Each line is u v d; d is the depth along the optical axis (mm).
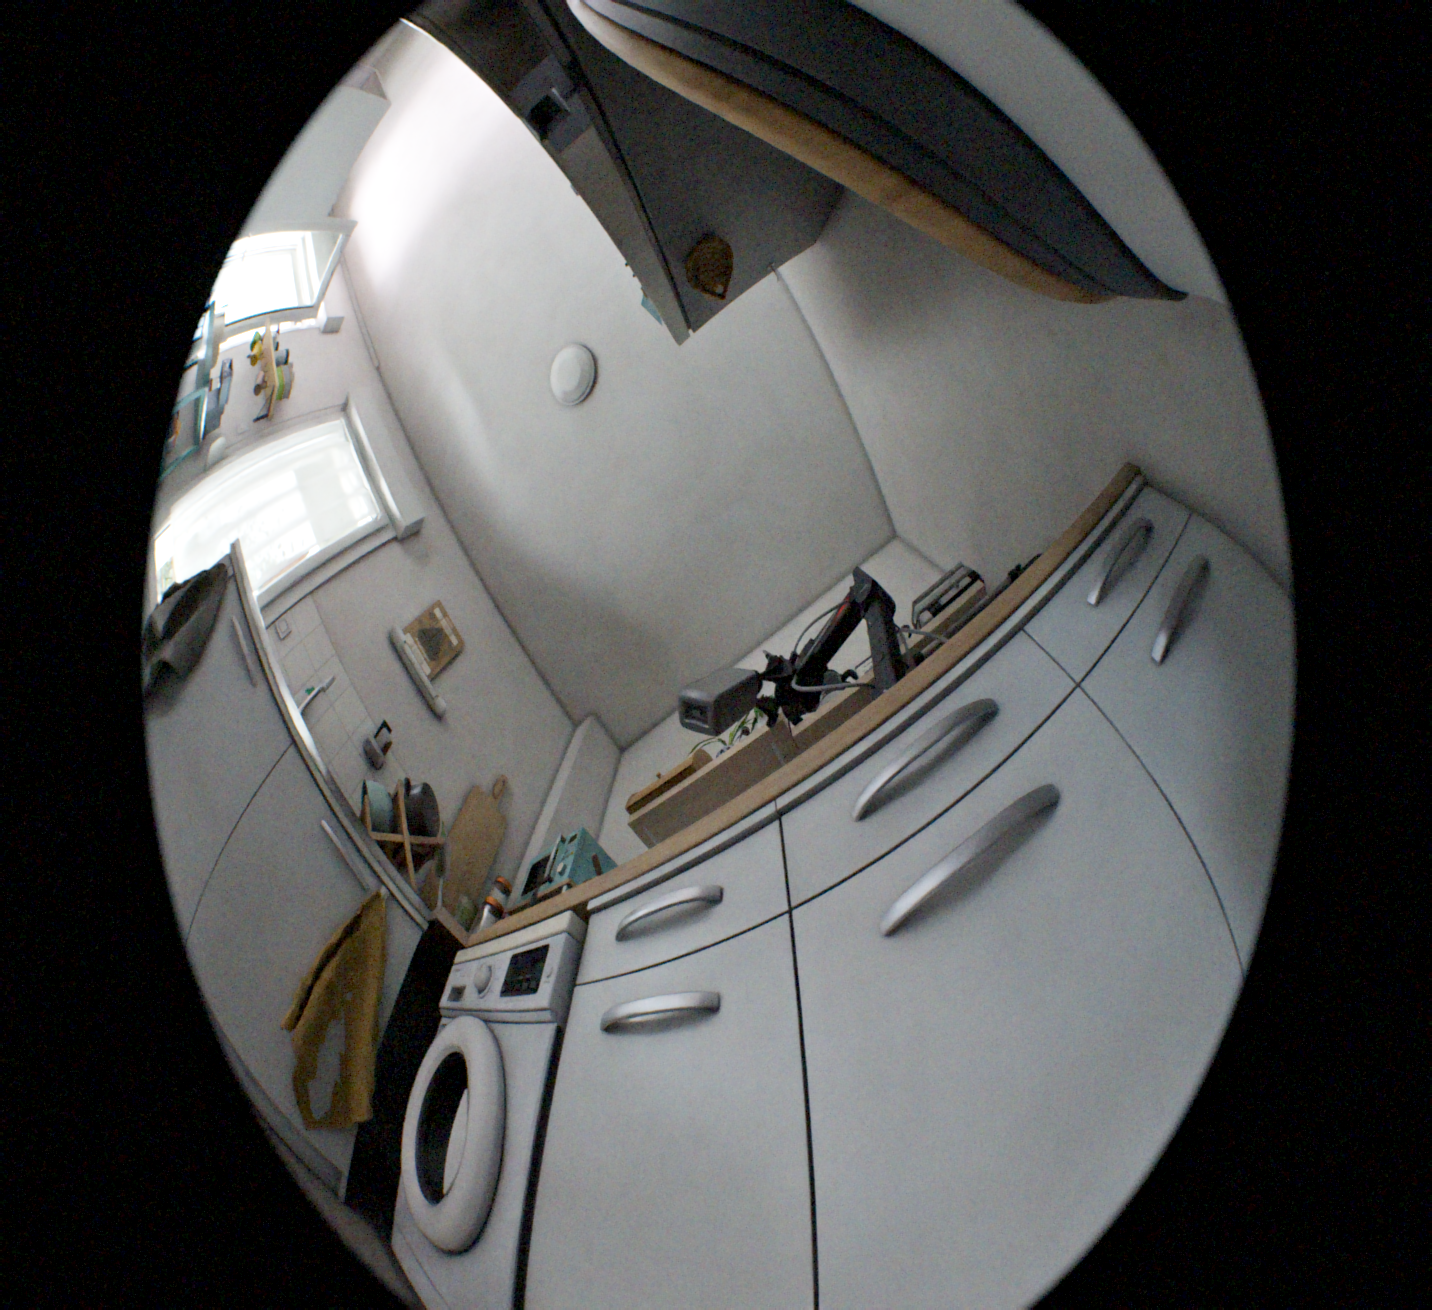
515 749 2029
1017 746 301
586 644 2406
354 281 1199
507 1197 202
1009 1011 166
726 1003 342
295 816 444
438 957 863
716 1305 93
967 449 908
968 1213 76
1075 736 248
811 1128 203
